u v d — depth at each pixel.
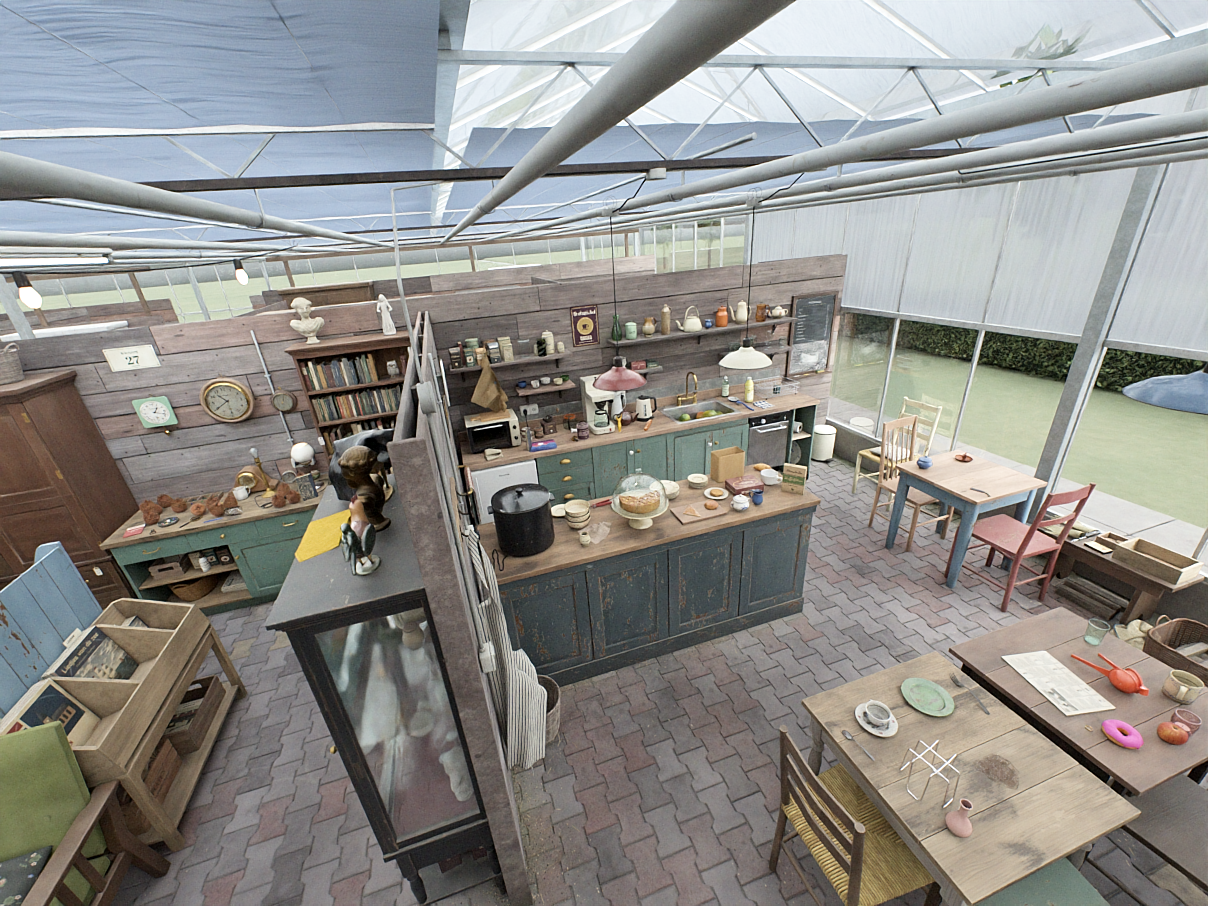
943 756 1.714
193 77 1.119
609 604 2.866
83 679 2.232
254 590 3.855
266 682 3.208
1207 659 2.737
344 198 3.544
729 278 4.694
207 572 3.744
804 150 3.030
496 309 4.161
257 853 2.276
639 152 2.604
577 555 2.689
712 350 4.932
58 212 3.060
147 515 3.573
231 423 3.882
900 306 4.570
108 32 0.894
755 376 5.195
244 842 2.324
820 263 4.928
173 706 2.458
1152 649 2.776
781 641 3.197
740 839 2.180
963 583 3.565
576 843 2.214
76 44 0.926
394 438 1.223
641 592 2.906
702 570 2.989
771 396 5.003
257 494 3.959
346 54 1.077
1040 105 0.829
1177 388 1.651
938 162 1.796
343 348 3.654
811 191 2.407
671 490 3.194
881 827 1.790
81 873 1.848
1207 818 1.735
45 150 1.620
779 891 2.004
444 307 4.032
